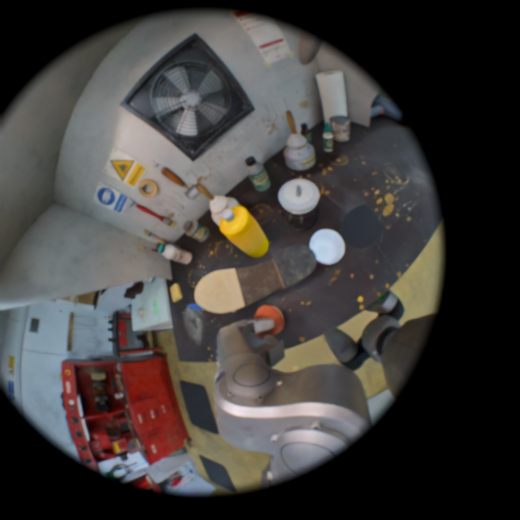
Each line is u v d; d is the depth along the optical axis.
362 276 0.124
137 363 1.182
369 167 0.106
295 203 0.194
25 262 0.124
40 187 0.148
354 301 0.125
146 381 1.065
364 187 0.129
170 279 0.575
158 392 1.034
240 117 0.241
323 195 0.224
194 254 0.526
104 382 0.857
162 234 0.604
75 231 0.306
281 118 0.242
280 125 0.267
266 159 0.392
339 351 0.176
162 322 0.542
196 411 0.855
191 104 0.204
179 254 0.482
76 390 0.451
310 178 0.257
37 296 0.130
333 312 0.153
